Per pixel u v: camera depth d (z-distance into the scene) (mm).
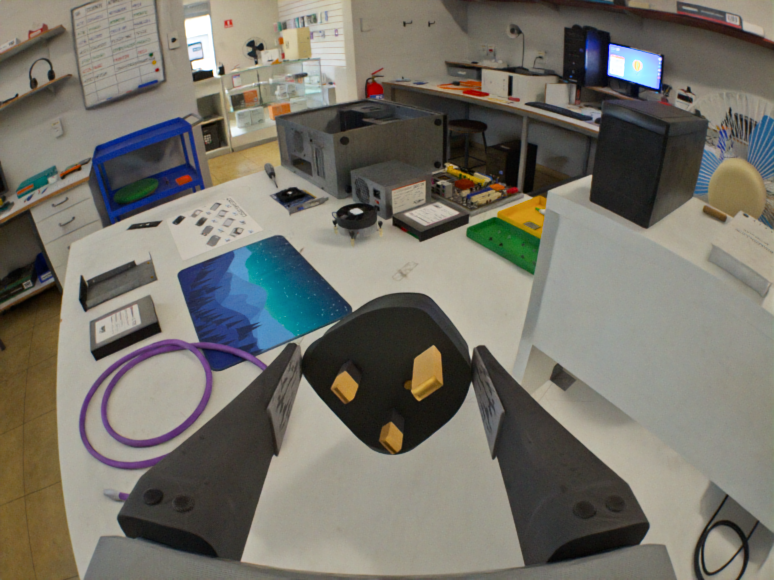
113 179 2326
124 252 936
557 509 64
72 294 793
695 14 1347
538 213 966
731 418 239
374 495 429
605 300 336
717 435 254
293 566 357
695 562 280
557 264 372
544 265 387
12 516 953
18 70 1493
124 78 2021
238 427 89
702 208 326
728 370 236
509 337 626
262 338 650
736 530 288
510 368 574
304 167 1257
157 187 2305
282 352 130
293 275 792
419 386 108
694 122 264
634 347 321
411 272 784
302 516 408
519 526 77
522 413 95
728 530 296
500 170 2678
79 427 481
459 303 701
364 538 385
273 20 6293
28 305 2165
